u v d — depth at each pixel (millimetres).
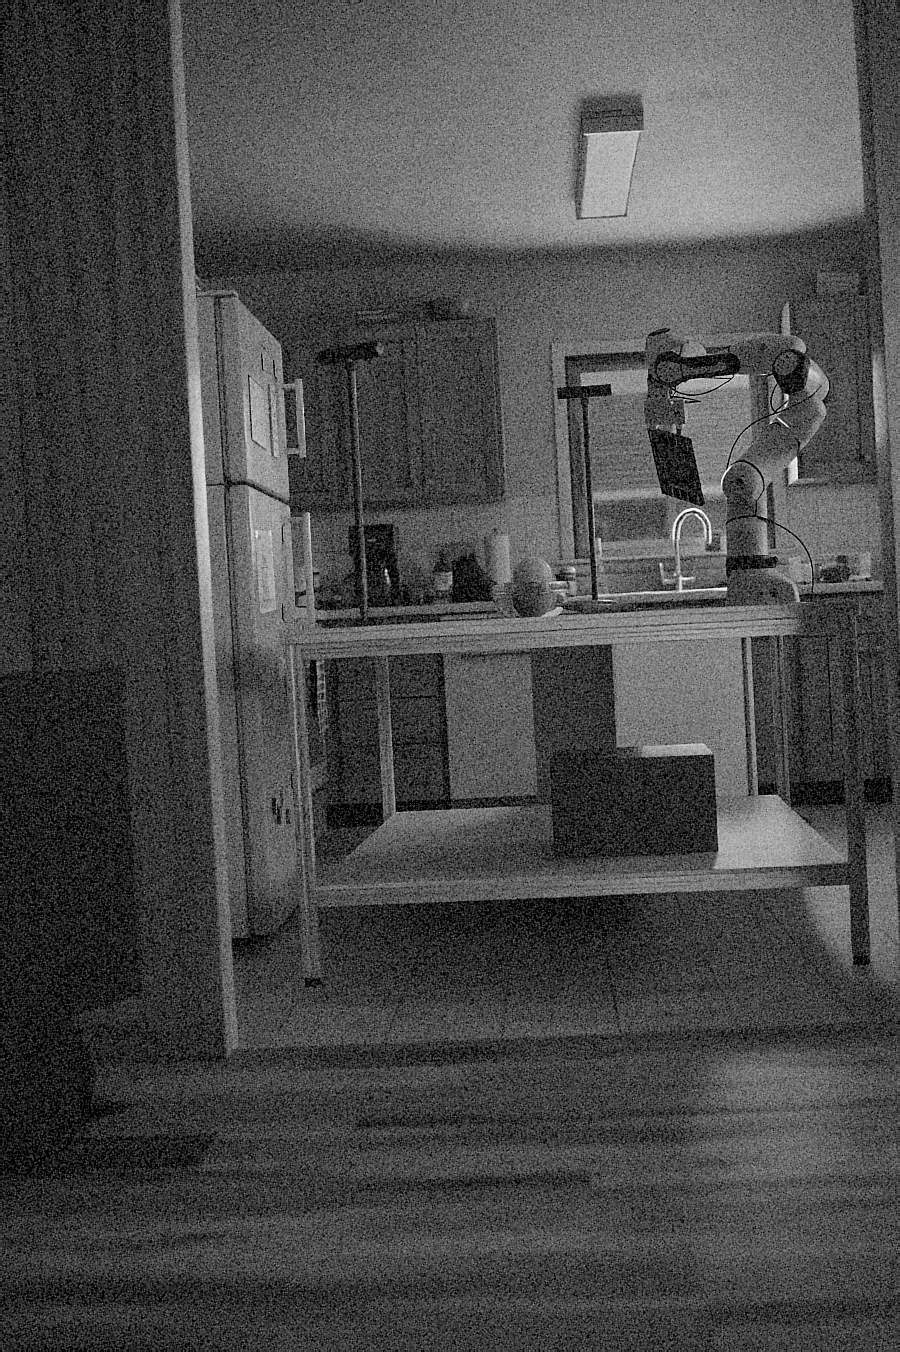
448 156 6200
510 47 5066
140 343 3386
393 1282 2179
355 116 5662
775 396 7921
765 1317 2004
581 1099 2990
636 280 7948
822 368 7600
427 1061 3318
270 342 5096
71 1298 2176
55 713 2872
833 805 7415
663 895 5203
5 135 3390
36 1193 2615
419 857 4524
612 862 4229
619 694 5768
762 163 6508
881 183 3307
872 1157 2577
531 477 7998
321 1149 2774
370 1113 2972
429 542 8029
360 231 7275
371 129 5818
